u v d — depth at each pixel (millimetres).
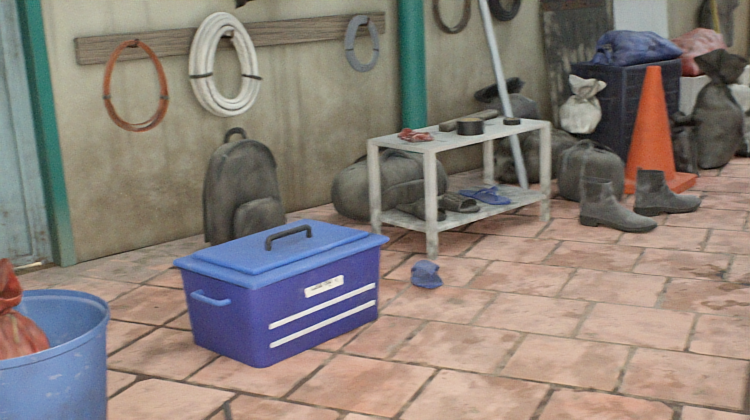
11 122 3009
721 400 1972
